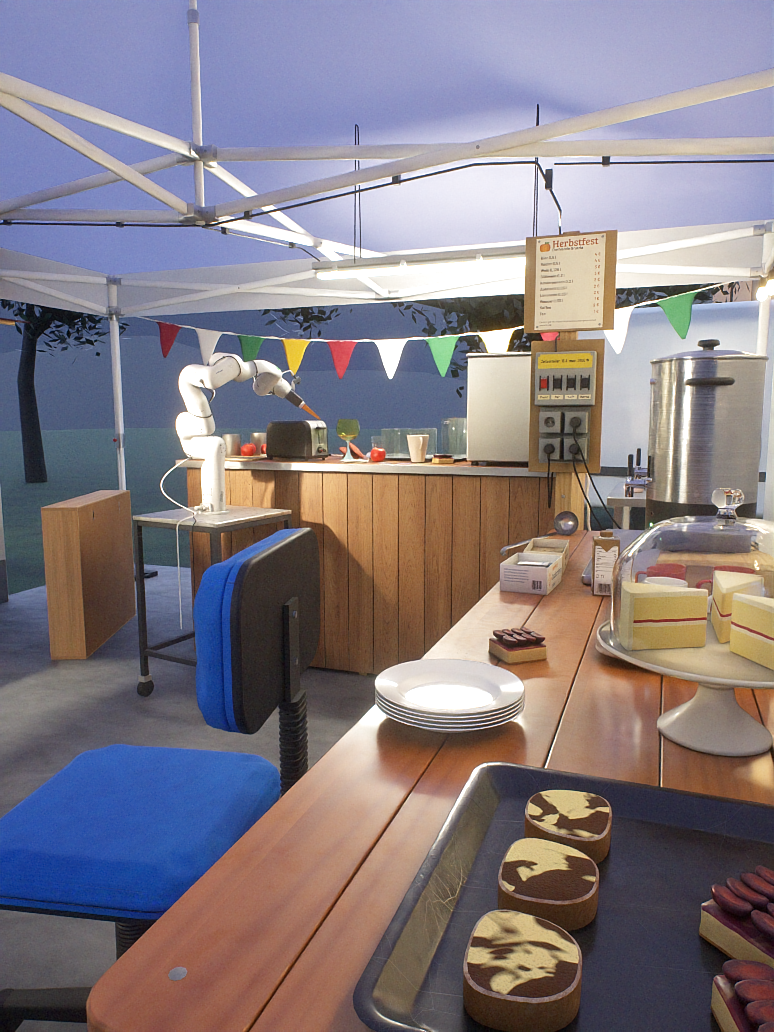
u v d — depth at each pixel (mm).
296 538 1220
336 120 3315
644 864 637
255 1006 487
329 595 3304
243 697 979
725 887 547
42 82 2999
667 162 2117
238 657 966
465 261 3180
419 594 3154
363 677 3296
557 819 660
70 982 1527
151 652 3021
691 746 856
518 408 2892
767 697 1015
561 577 1764
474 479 3005
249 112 3362
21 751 2579
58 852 1096
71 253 4557
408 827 697
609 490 6528
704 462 1595
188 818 1187
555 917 549
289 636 1153
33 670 3398
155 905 1029
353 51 2975
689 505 1619
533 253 2692
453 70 2985
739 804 695
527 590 1606
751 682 751
